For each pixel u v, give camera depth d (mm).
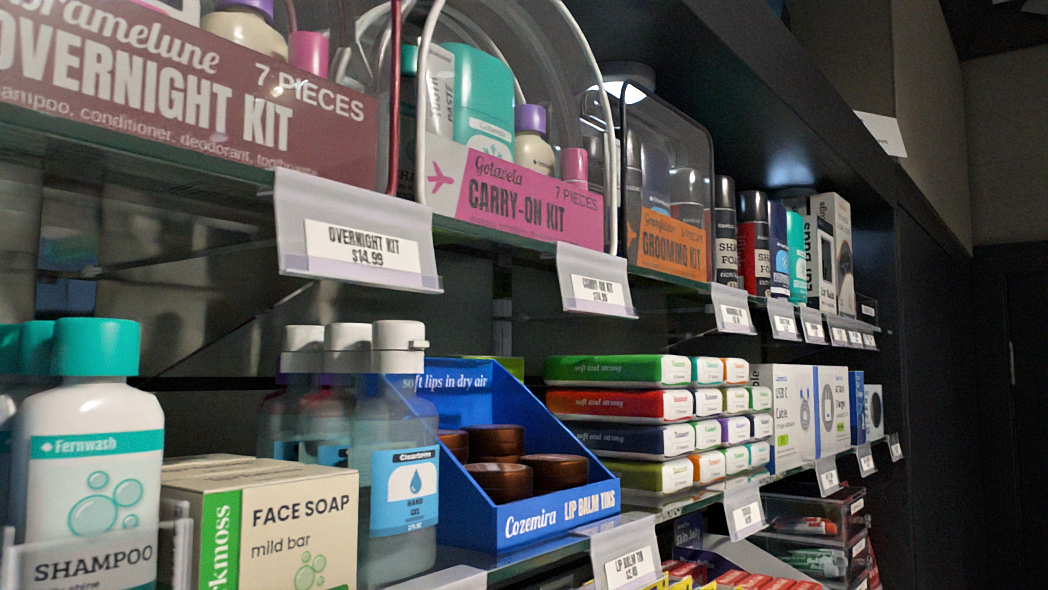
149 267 409
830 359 1173
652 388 523
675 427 527
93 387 218
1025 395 2009
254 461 314
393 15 319
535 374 798
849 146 907
